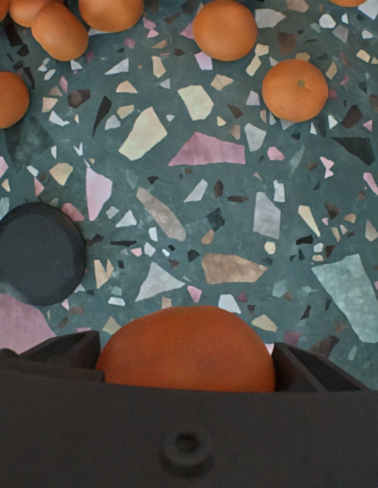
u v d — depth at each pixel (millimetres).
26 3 240
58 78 284
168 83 284
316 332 308
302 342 309
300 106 252
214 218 297
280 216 296
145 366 78
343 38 275
